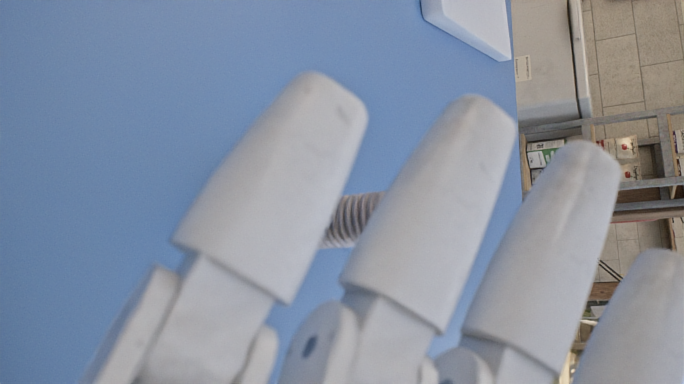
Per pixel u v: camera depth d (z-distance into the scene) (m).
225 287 0.056
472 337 0.081
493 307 0.077
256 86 0.160
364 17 0.241
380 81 0.251
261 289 0.058
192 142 0.133
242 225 0.056
